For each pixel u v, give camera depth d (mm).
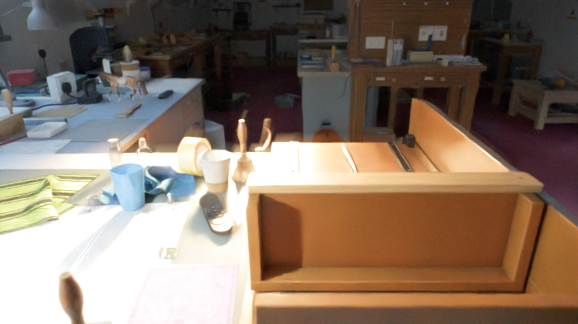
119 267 713
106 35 2923
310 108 3491
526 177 592
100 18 2920
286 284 604
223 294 642
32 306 623
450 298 378
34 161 1192
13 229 834
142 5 4561
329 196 584
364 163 1110
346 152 1136
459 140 855
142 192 901
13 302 632
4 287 666
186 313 604
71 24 3143
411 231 605
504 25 6009
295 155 1163
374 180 586
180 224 849
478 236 607
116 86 1962
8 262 730
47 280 681
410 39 3047
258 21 8160
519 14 5599
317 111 3501
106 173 1106
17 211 905
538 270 573
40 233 820
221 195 975
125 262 726
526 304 370
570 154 3558
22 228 837
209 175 962
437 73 2778
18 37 2552
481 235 606
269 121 1716
